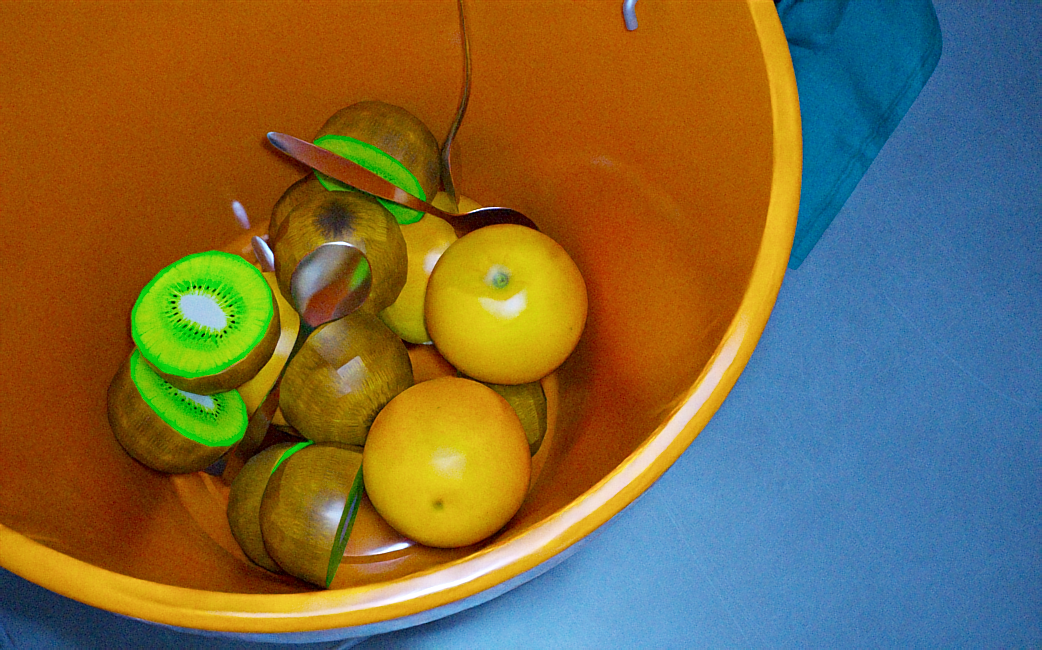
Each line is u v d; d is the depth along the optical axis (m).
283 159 0.545
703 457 0.570
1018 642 0.554
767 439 0.576
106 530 0.362
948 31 0.657
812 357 0.590
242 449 0.514
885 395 0.587
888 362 0.593
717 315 0.320
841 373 0.589
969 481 0.577
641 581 0.550
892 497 0.571
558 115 0.465
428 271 0.519
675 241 0.396
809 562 0.558
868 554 0.562
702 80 0.363
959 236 0.618
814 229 0.611
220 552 0.508
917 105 0.641
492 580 0.273
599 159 0.455
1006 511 0.573
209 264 0.475
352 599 0.268
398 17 0.464
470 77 0.459
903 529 0.567
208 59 0.466
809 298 0.600
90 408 0.467
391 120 0.492
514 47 0.453
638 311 0.435
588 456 0.411
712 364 0.292
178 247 0.543
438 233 0.522
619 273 0.463
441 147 0.537
